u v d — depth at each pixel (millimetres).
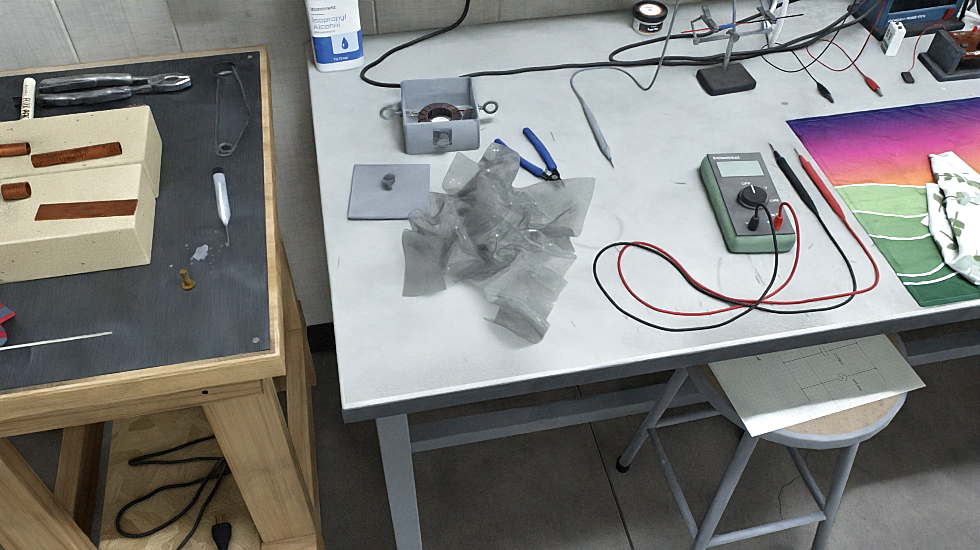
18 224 932
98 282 960
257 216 1037
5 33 1205
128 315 927
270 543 1367
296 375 1592
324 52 1219
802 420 1128
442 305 946
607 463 1707
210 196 1060
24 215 941
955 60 1229
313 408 1788
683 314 937
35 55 1239
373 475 1682
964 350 1705
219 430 1109
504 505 1642
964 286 973
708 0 1409
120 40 1249
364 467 1694
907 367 1190
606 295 955
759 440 1748
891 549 1591
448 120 1156
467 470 1693
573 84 1237
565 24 1349
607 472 1697
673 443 1741
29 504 1147
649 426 1538
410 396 864
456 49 1296
